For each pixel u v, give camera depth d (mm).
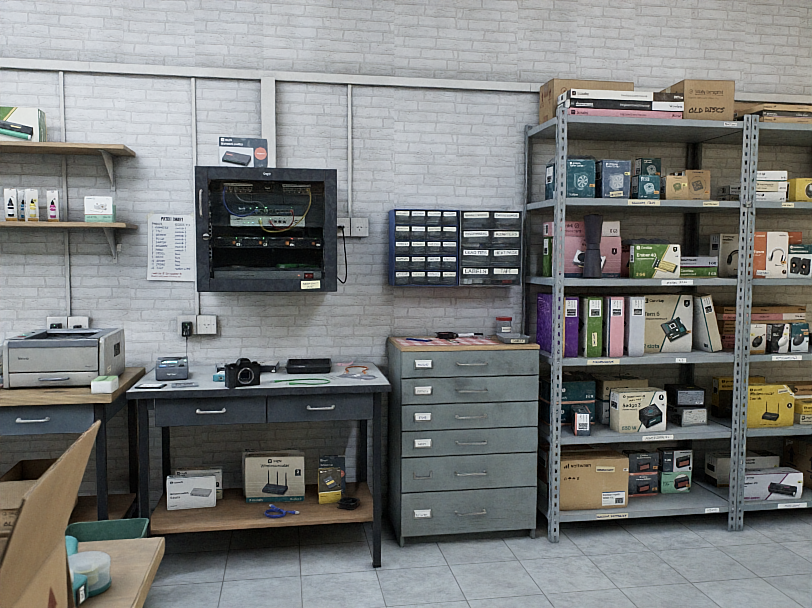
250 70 3210
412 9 3333
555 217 3079
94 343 2714
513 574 2850
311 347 3369
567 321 3148
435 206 3420
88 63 3094
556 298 3083
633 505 3299
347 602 2616
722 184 3663
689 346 3371
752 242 3220
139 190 3188
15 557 632
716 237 3544
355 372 3104
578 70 3490
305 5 3250
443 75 3380
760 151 3686
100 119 3139
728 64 3620
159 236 3213
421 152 3389
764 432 3305
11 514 2742
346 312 3385
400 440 3070
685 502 3344
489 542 3165
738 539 3216
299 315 3349
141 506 2730
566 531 3295
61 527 833
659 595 2682
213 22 3189
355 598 2646
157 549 1294
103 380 2609
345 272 3370
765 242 3285
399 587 2734
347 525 3355
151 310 3235
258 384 2794
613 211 3520
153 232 3207
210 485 3022
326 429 3410
